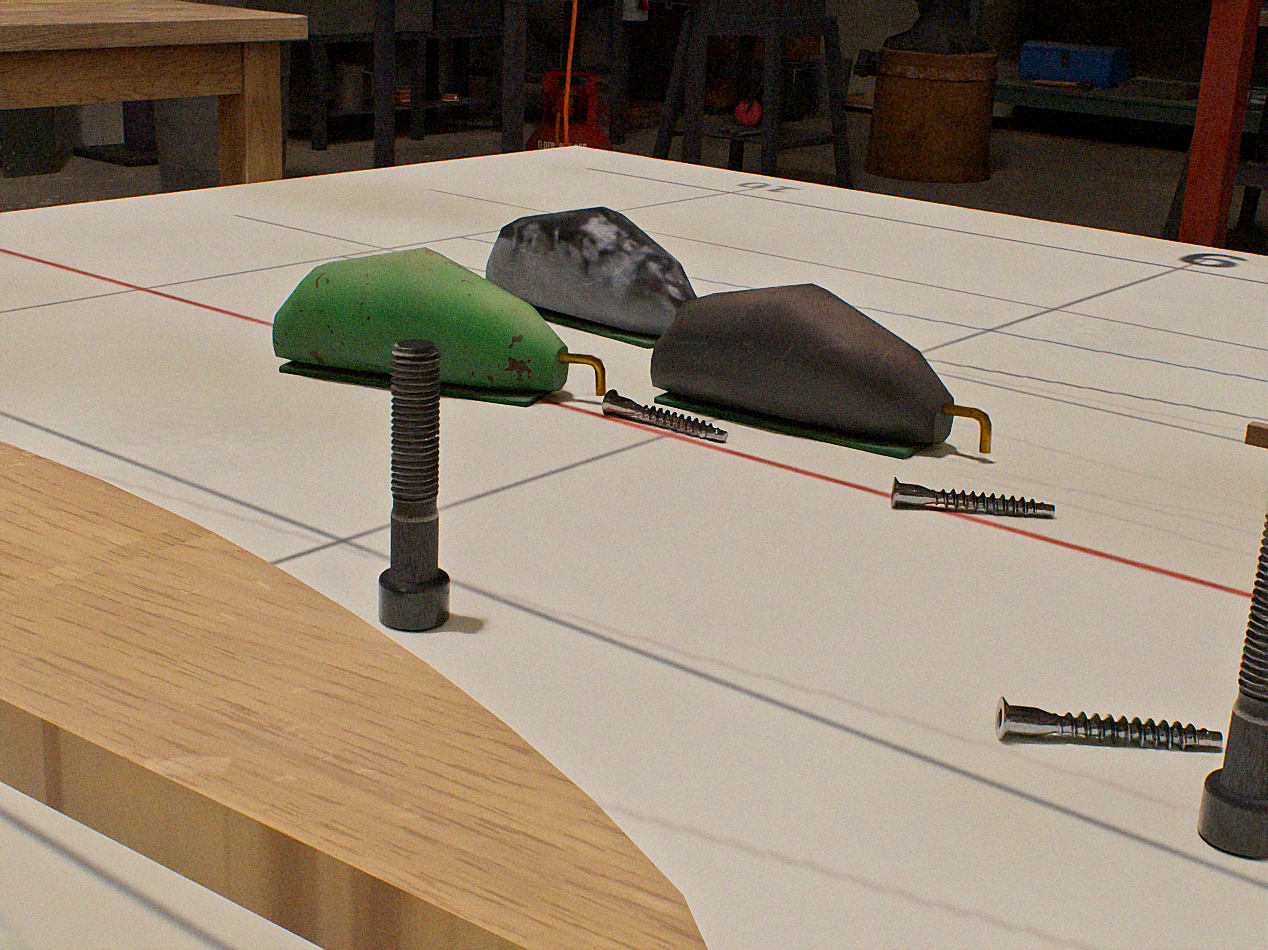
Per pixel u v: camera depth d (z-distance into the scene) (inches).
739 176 46.72
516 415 24.49
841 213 41.84
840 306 24.15
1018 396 26.68
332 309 25.27
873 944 12.40
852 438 23.82
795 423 24.38
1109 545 20.52
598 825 12.29
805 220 40.68
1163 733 15.48
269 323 28.91
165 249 34.22
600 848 12.00
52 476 18.82
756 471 22.58
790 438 24.04
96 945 11.96
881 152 264.10
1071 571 19.65
